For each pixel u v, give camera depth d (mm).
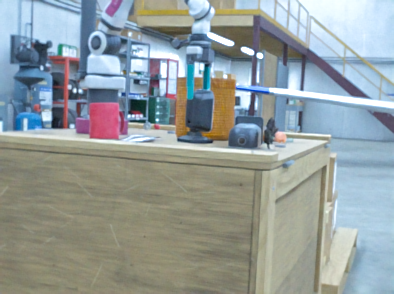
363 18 17185
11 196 1361
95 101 1810
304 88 17635
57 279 1334
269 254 1198
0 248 1382
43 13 8704
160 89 12721
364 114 17096
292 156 1377
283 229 1437
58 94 8573
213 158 1186
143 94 11666
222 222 1189
